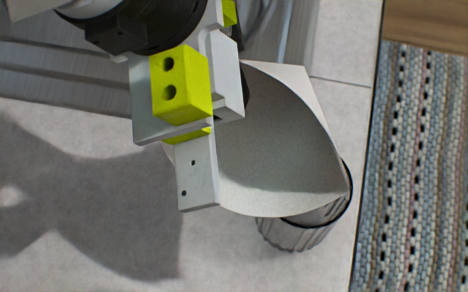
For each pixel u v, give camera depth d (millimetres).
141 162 697
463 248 1596
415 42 1758
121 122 708
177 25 381
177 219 682
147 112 392
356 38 751
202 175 392
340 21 756
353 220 691
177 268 668
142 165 696
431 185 1637
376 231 1598
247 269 671
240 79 421
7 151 693
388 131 1672
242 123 548
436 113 1693
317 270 675
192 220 683
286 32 744
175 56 367
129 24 357
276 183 525
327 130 467
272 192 522
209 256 673
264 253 677
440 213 1618
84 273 662
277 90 562
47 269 661
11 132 699
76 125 705
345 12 760
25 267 660
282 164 532
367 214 1608
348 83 736
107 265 665
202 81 373
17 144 696
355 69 740
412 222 1608
